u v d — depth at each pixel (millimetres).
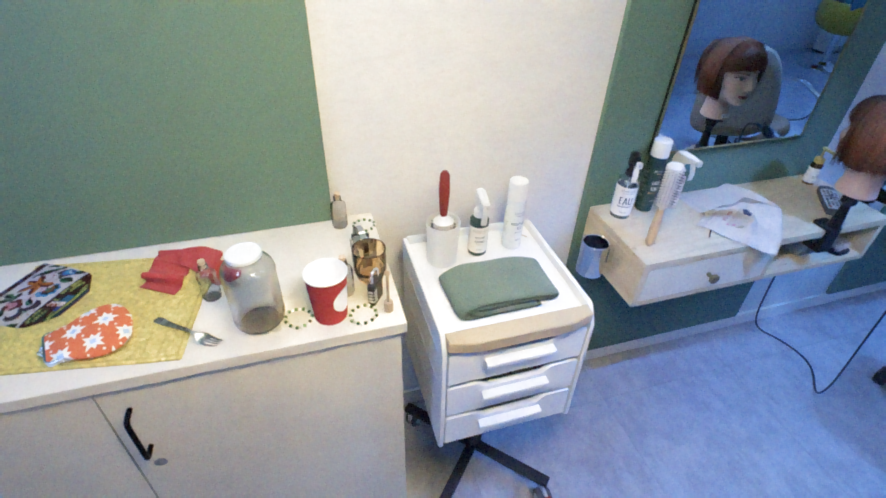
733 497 1648
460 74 1198
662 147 1407
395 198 1353
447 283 1165
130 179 1097
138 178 1101
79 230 1131
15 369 899
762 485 1684
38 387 875
